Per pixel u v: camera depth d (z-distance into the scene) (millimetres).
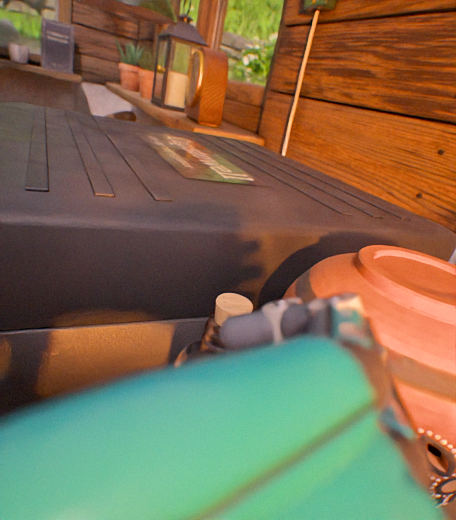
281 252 211
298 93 675
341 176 597
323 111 634
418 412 125
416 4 476
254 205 232
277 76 758
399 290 142
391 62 511
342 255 187
